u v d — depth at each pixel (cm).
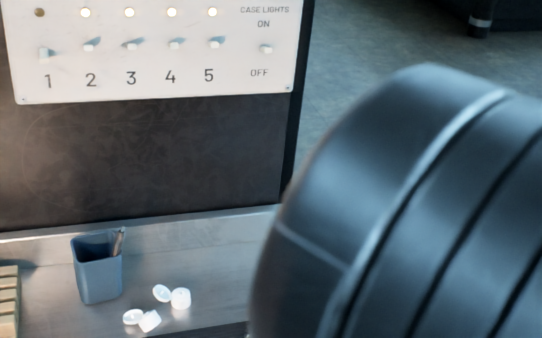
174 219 97.4
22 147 85.2
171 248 99.4
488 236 11.1
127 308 88.3
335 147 13.1
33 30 70.4
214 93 81.6
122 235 82.8
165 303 89.9
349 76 399.3
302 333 12.9
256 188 101.1
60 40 71.9
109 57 74.7
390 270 11.6
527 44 487.7
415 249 11.5
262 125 94.8
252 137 95.5
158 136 90.6
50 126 84.8
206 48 77.8
